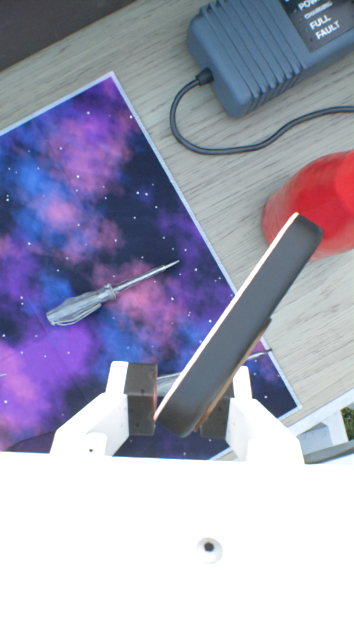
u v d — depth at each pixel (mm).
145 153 506
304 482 114
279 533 104
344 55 506
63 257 501
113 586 94
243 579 96
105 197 503
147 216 507
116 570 97
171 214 508
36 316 500
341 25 467
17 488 111
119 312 506
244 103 468
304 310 521
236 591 94
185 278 510
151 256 507
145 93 507
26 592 93
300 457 130
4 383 498
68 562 98
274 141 517
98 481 113
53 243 500
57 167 500
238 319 138
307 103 520
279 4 464
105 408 144
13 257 497
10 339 498
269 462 129
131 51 506
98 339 504
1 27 432
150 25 507
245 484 114
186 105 510
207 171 513
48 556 99
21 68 498
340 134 523
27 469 116
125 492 111
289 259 141
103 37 504
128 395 151
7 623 91
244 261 516
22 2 416
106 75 502
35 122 498
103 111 502
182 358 511
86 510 107
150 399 152
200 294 511
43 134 498
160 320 509
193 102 511
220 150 507
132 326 507
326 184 365
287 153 519
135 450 508
